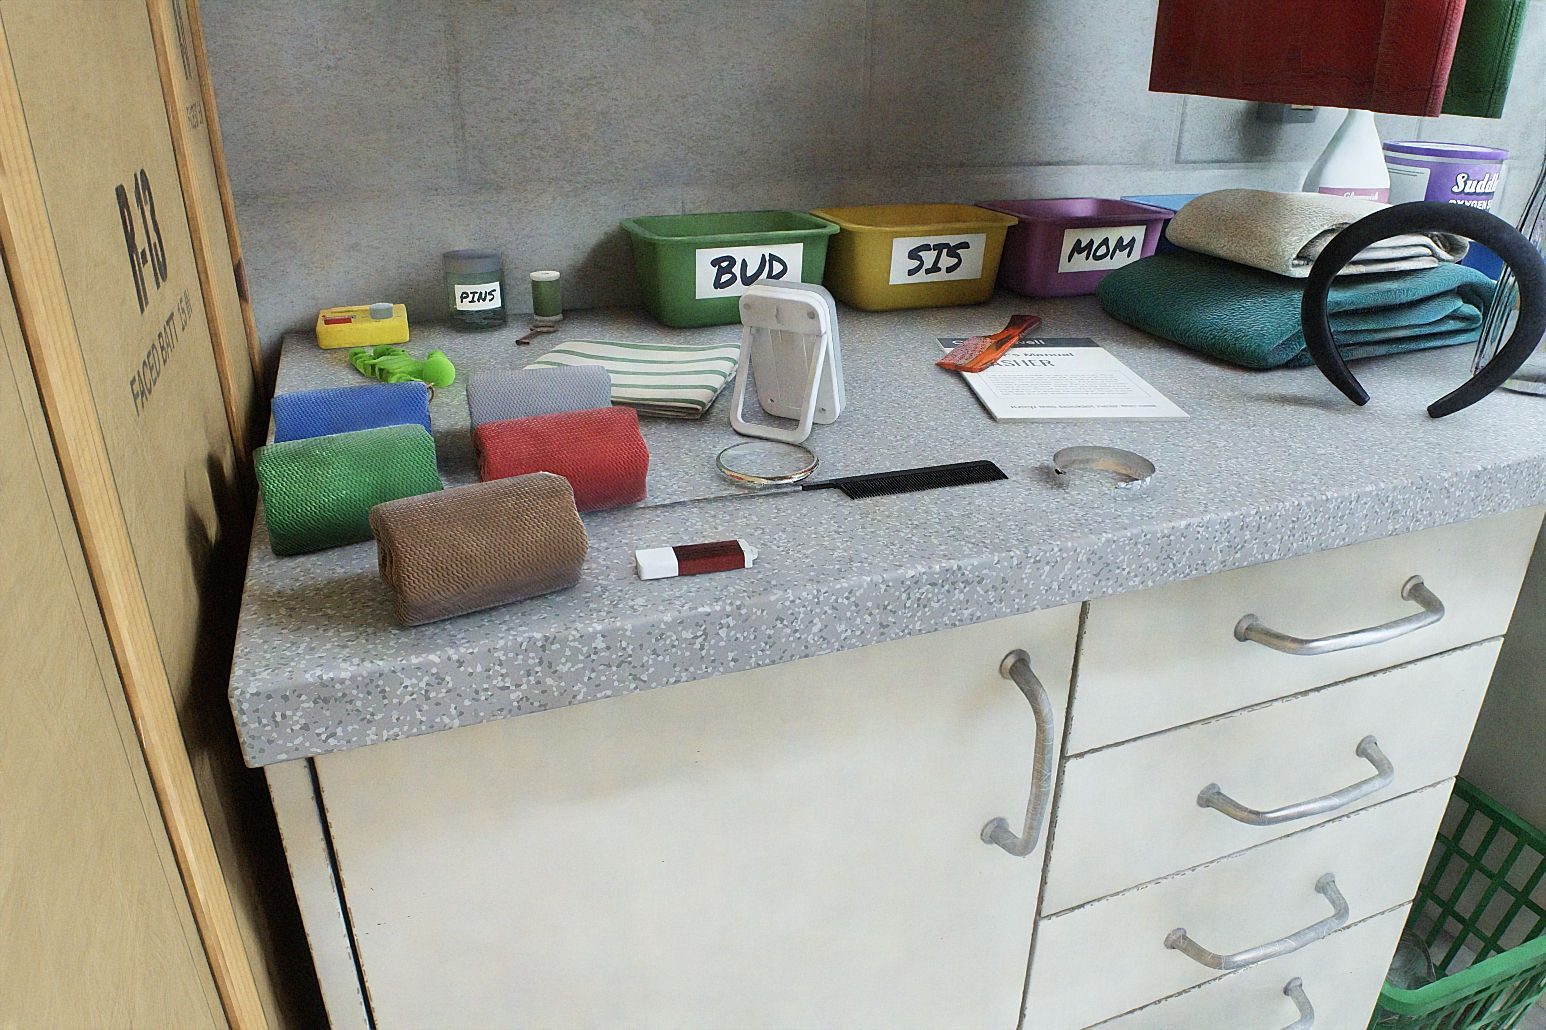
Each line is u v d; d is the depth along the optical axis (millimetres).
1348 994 976
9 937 240
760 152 1050
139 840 364
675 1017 647
